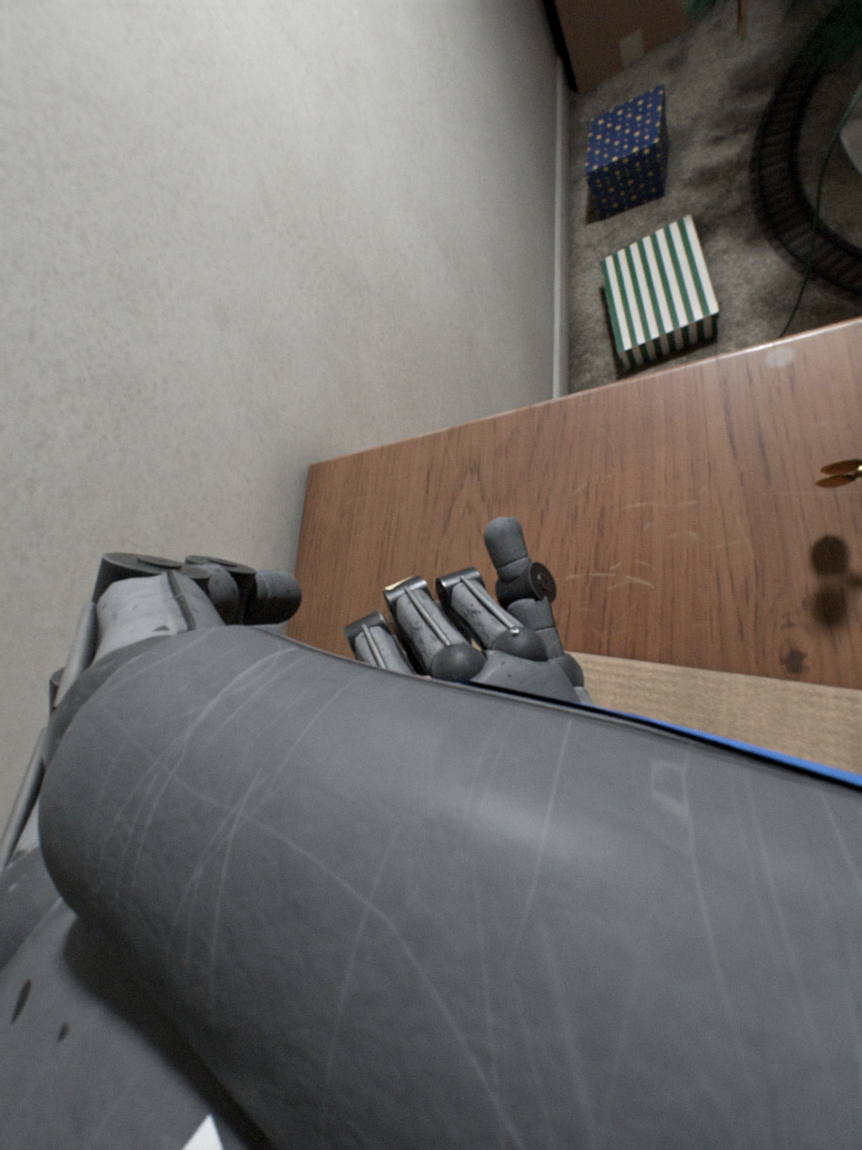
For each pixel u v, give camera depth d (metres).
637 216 1.068
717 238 0.954
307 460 0.390
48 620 0.235
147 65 0.297
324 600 0.333
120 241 0.276
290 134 0.398
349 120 0.467
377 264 0.491
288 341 0.381
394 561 0.305
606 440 0.244
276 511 0.359
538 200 0.994
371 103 0.501
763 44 0.994
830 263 0.828
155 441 0.286
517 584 0.171
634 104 0.986
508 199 0.839
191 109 0.321
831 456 0.189
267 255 0.368
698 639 0.201
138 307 0.282
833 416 0.192
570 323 1.102
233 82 0.352
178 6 0.318
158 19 0.305
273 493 0.358
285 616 0.098
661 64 1.125
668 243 0.936
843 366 0.194
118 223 0.276
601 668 0.216
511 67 0.899
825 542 0.184
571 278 1.129
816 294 0.833
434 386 0.575
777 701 0.179
